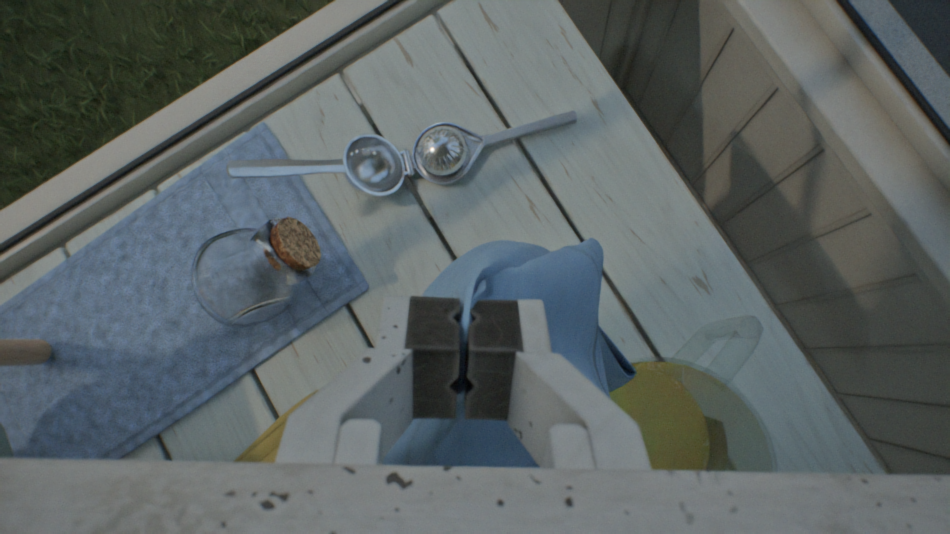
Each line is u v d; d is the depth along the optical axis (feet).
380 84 1.870
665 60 3.245
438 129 1.757
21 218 2.365
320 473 0.254
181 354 1.811
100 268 1.869
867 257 2.571
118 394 1.814
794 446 1.632
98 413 1.813
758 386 1.659
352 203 1.832
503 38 1.850
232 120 2.244
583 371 0.532
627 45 3.449
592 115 1.795
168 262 1.850
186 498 0.238
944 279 2.035
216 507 0.236
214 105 2.181
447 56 1.860
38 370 1.848
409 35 1.880
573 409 0.322
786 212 2.981
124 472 0.249
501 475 0.258
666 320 1.704
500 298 0.452
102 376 1.826
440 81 1.852
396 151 1.793
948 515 0.252
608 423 0.314
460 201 1.801
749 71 2.593
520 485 0.254
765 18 2.183
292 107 1.888
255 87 2.209
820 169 2.524
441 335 0.368
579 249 0.627
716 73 2.847
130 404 1.807
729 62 2.694
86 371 1.833
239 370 1.788
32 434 1.825
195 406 1.788
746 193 3.257
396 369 0.346
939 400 2.684
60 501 0.234
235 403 1.792
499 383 0.375
